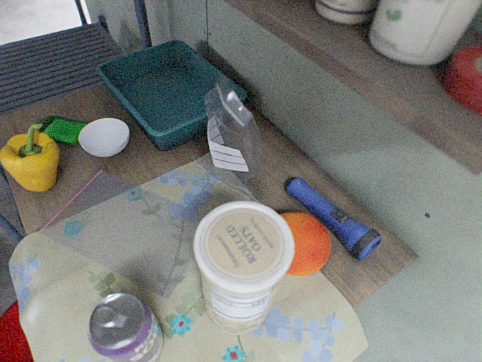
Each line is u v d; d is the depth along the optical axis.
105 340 0.329
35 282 0.488
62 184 0.598
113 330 0.335
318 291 0.484
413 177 0.475
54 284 0.477
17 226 1.554
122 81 0.785
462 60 0.262
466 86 0.249
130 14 1.191
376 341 0.755
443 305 0.534
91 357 0.423
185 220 0.558
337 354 0.458
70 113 0.718
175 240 0.534
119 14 1.299
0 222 1.047
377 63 0.290
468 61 0.261
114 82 0.774
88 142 0.635
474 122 0.244
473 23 0.334
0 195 1.660
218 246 0.335
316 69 0.543
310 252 0.473
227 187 0.605
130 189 0.596
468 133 0.236
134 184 0.603
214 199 0.585
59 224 0.545
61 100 0.745
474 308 0.486
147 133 0.652
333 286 0.490
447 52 0.281
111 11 1.372
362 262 0.521
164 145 0.637
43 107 0.728
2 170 1.405
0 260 1.446
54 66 1.049
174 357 0.428
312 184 0.617
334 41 0.311
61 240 0.527
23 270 0.507
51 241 0.525
